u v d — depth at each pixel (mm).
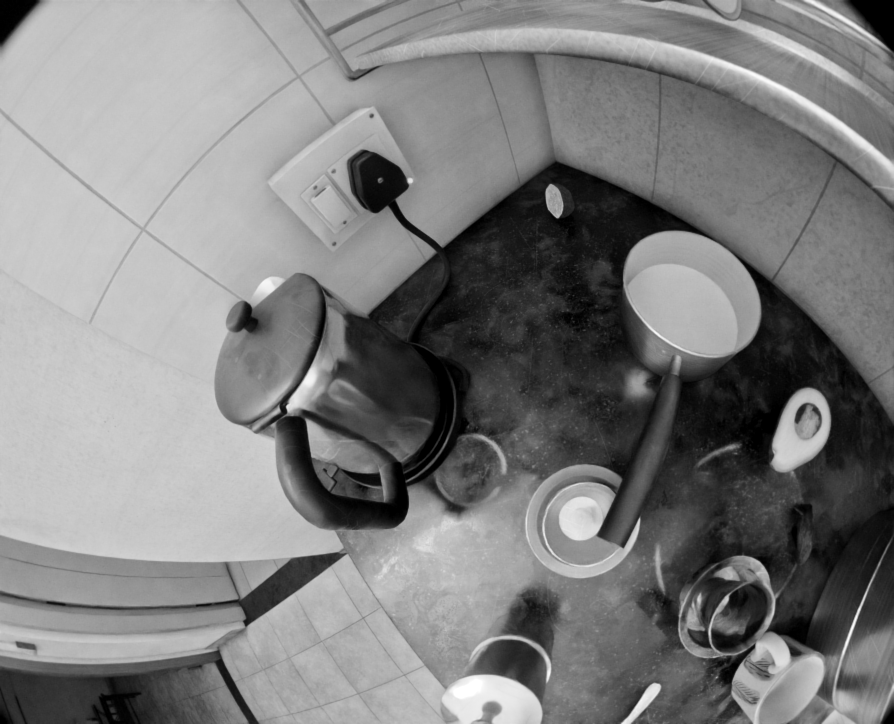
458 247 432
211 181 204
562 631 227
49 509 215
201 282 262
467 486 313
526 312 358
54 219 106
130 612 695
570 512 265
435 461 313
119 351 236
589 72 238
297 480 161
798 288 211
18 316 113
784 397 211
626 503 174
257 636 1185
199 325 290
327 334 188
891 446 107
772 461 184
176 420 345
